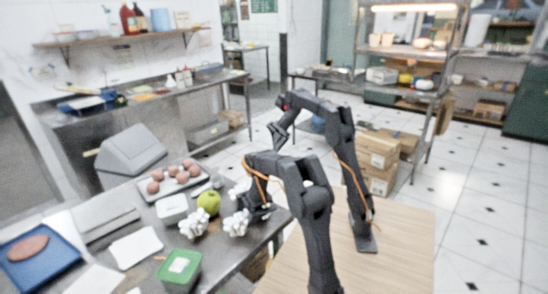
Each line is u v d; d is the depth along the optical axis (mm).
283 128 1106
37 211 2478
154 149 1978
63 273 843
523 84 3018
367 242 936
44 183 2885
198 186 1221
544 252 1865
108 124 2154
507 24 6360
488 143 3249
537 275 1717
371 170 2377
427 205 2333
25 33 2049
